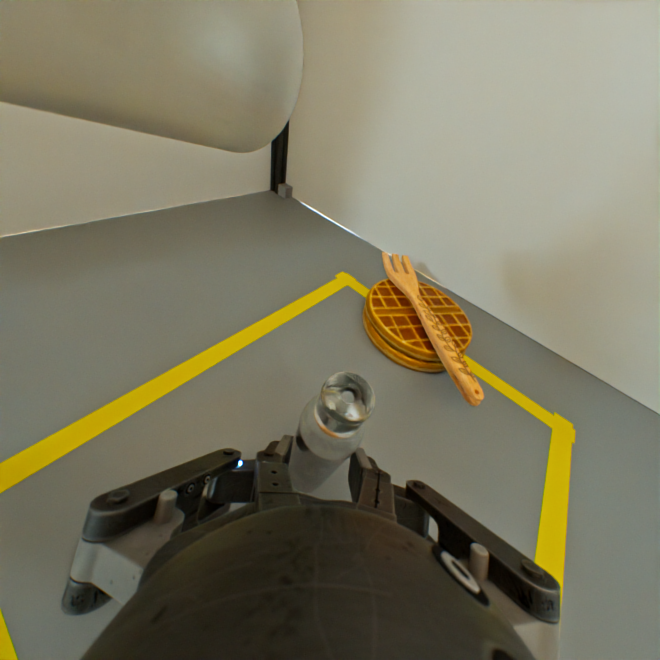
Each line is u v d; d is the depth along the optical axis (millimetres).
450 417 317
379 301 389
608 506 281
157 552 59
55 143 355
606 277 361
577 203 344
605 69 281
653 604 228
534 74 315
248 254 463
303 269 466
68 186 390
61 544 181
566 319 416
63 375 258
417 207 482
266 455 119
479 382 367
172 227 472
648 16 251
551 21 288
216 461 105
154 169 459
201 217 516
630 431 362
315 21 442
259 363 314
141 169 445
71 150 370
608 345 397
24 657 148
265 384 296
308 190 632
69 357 271
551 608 63
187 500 87
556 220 366
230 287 395
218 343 321
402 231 525
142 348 295
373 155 488
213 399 272
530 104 329
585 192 335
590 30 275
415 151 439
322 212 637
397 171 474
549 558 236
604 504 282
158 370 282
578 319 406
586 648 200
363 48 416
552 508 267
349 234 599
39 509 190
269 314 373
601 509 277
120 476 213
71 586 62
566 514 266
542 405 361
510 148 361
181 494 85
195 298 365
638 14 254
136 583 59
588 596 223
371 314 368
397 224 525
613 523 270
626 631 212
